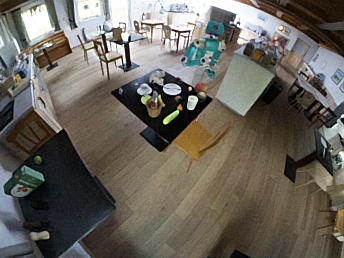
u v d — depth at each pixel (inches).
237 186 55.31
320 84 124.95
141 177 54.76
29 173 17.91
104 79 96.42
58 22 96.94
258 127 81.45
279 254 29.59
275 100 108.39
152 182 53.96
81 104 77.38
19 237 9.62
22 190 16.36
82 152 57.58
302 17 77.72
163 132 36.54
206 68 36.26
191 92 49.08
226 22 174.39
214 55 43.86
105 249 32.75
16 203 16.79
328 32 59.25
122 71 105.42
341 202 29.40
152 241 38.22
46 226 15.74
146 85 45.57
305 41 173.38
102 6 132.73
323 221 33.63
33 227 12.65
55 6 79.26
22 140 30.77
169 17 226.54
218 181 56.63
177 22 242.51
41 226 15.02
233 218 45.51
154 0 182.95
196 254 35.50
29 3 47.91
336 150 35.91
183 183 55.04
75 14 109.26
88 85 90.39
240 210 47.78
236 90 74.42
